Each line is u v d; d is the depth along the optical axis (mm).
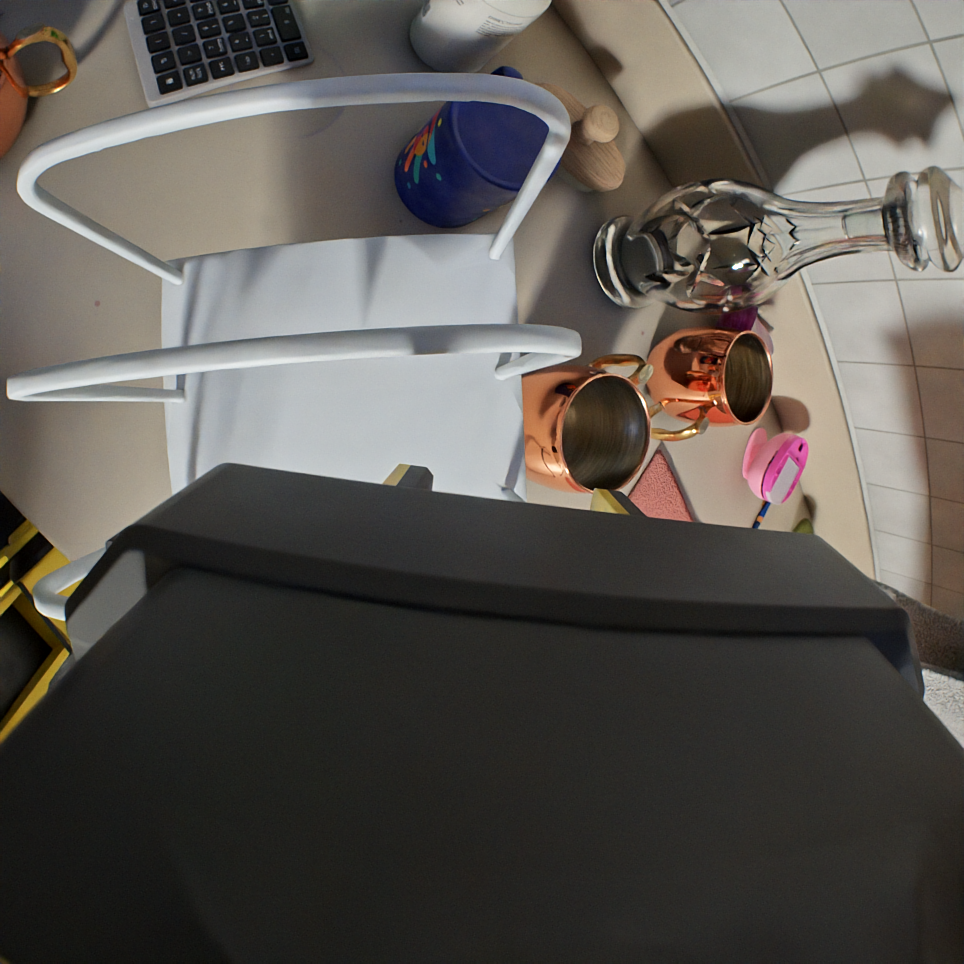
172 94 257
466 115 268
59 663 455
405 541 54
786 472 543
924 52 201
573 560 54
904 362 415
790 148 355
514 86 99
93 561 142
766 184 401
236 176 301
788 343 516
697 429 416
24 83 187
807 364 515
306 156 320
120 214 269
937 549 529
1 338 243
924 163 267
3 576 660
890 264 358
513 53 375
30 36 151
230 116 94
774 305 494
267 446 231
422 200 337
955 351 355
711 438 554
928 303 350
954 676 216
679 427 525
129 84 249
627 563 55
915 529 545
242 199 306
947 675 220
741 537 65
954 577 527
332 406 233
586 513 68
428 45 320
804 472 647
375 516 59
